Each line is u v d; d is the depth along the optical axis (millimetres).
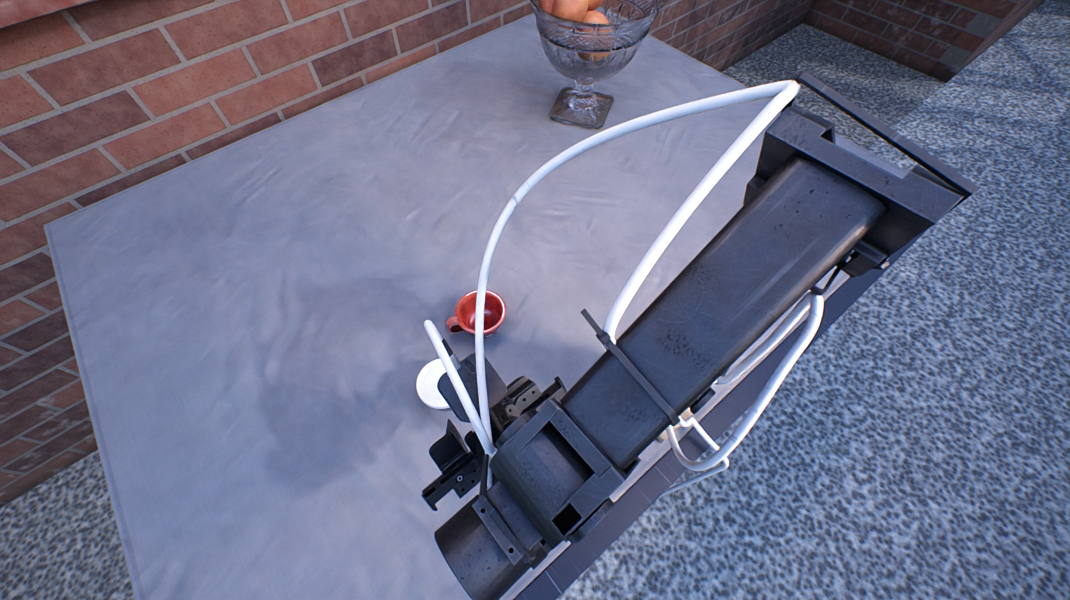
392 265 740
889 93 2162
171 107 872
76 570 1170
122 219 816
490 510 284
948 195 186
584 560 506
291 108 1022
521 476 248
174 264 755
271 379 635
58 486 1286
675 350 228
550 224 778
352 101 992
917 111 2082
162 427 602
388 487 552
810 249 209
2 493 1229
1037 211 1732
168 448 587
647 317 237
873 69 2273
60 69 737
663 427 227
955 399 1344
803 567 1125
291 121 959
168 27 789
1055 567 1109
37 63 716
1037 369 1387
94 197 892
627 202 801
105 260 764
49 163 811
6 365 1004
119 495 557
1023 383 1365
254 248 769
